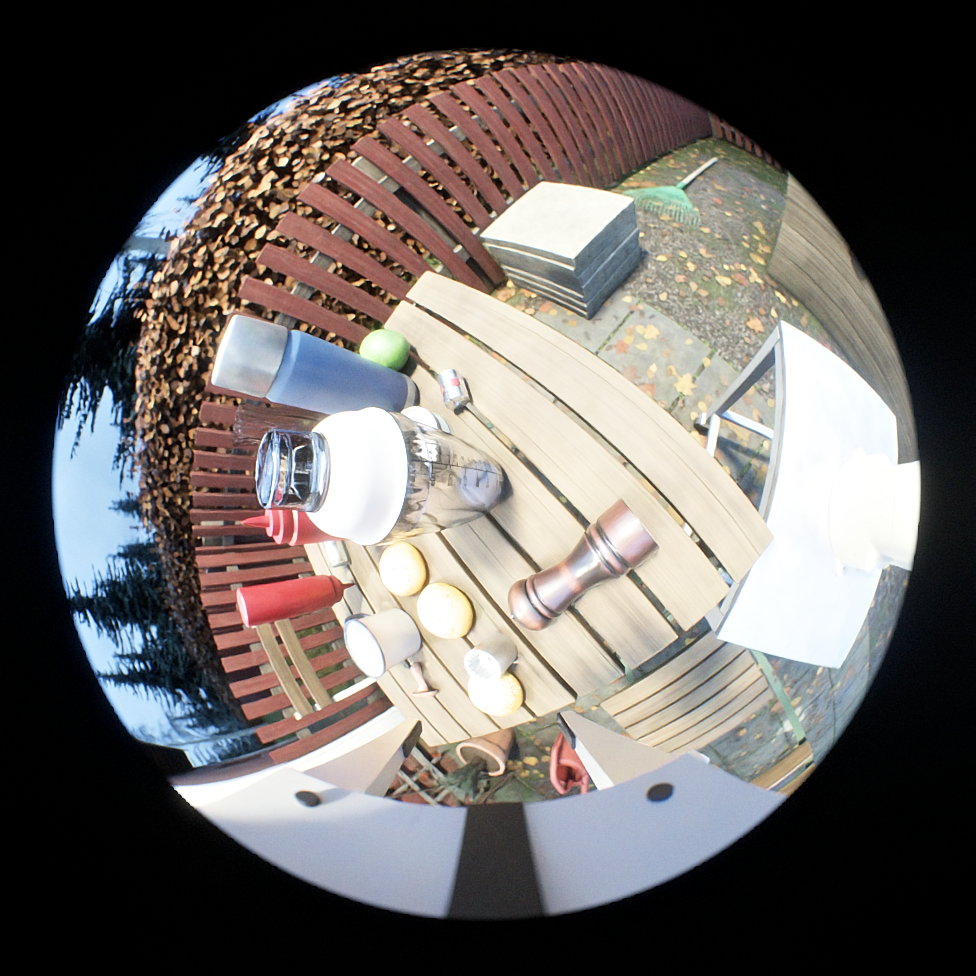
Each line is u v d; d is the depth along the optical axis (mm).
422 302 371
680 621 195
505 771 982
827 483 144
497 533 294
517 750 982
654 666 749
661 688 396
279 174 325
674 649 722
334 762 51
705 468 194
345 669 1061
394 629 313
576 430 257
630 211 523
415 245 1165
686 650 378
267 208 459
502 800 778
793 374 169
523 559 280
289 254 453
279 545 1325
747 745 370
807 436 165
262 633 655
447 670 328
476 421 312
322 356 220
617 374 236
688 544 200
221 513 871
